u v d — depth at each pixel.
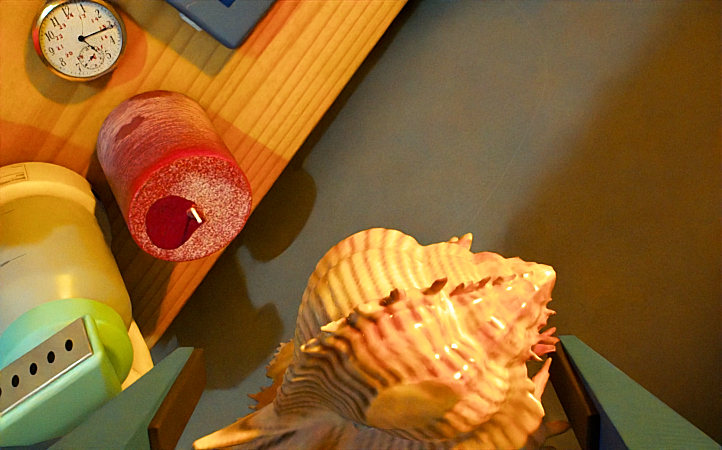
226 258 0.591
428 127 0.487
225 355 0.555
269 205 0.575
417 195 0.476
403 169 0.491
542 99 0.433
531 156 0.426
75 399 0.343
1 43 0.416
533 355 0.136
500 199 0.432
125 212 0.423
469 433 0.138
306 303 0.142
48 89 0.441
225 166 0.427
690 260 0.349
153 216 0.426
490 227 0.430
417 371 0.124
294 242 0.542
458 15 0.500
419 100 0.500
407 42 0.526
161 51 0.457
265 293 0.546
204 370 0.158
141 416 0.127
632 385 0.129
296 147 0.538
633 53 0.402
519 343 0.131
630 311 0.361
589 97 0.413
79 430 0.123
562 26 0.440
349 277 0.134
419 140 0.489
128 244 0.524
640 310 0.358
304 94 0.516
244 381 0.532
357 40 0.510
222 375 0.551
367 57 0.550
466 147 0.461
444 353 0.124
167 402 0.135
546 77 0.436
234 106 0.499
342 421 0.143
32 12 0.413
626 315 0.361
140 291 0.552
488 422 0.136
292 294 0.526
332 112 0.558
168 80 0.469
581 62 0.423
